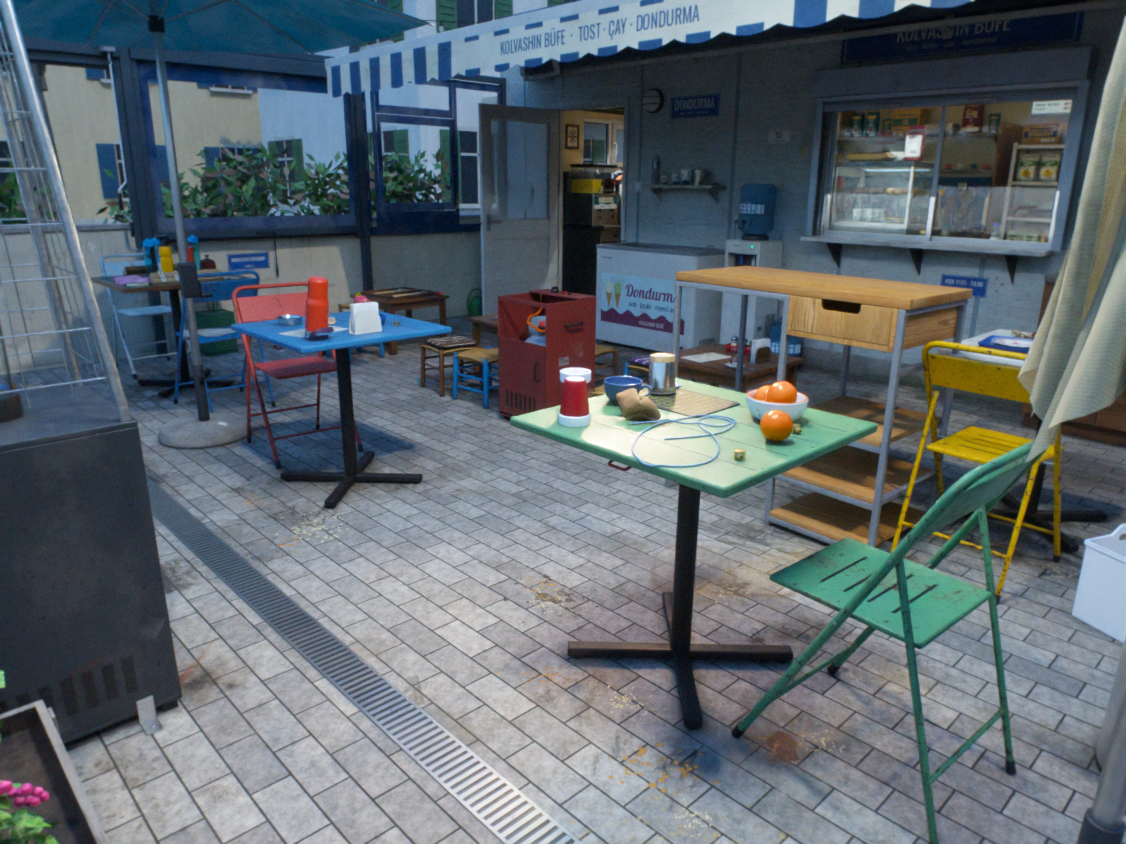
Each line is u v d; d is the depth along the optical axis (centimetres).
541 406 433.4
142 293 611.1
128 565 187.2
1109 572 239.7
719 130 624.0
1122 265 90.3
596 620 249.0
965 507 158.3
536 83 762.5
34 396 201.1
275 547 296.2
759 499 347.6
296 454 398.8
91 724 188.9
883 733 197.7
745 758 188.7
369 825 167.4
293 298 402.6
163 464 382.2
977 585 272.9
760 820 169.9
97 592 183.5
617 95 692.4
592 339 444.1
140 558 188.8
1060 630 244.7
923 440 282.0
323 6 398.6
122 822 166.5
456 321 795.5
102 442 177.3
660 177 675.8
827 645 236.3
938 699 211.1
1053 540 308.8
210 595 260.8
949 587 179.5
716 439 190.5
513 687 215.0
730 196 628.5
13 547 169.2
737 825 168.5
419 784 179.3
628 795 176.8
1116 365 90.1
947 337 292.2
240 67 613.2
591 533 311.7
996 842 163.9
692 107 637.8
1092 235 94.7
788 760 188.0
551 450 409.4
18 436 169.1
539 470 380.3
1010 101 463.4
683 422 204.2
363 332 323.0
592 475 374.5
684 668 217.6
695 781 181.2
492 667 223.9
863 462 319.8
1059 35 445.7
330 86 615.8
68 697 183.8
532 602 259.4
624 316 660.1
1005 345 305.6
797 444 188.8
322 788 177.6
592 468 383.8
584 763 186.7
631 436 193.5
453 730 197.6
